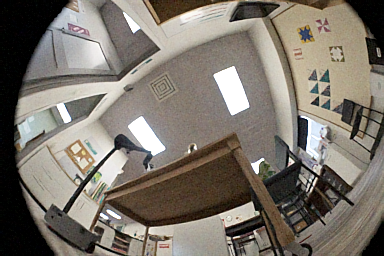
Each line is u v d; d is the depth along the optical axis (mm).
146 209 1041
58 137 834
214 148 743
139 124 2622
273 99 2716
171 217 1165
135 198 925
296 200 2962
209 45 2005
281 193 649
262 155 3659
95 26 787
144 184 764
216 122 2896
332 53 624
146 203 976
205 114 2765
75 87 598
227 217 4204
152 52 1345
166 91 2379
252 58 2220
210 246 1039
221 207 1089
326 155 1234
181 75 2264
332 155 1093
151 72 2114
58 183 597
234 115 2866
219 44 2012
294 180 601
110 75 1216
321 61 903
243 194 1065
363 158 535
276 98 2551
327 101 1185
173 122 2746
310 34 750
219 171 847
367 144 516
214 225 1337
